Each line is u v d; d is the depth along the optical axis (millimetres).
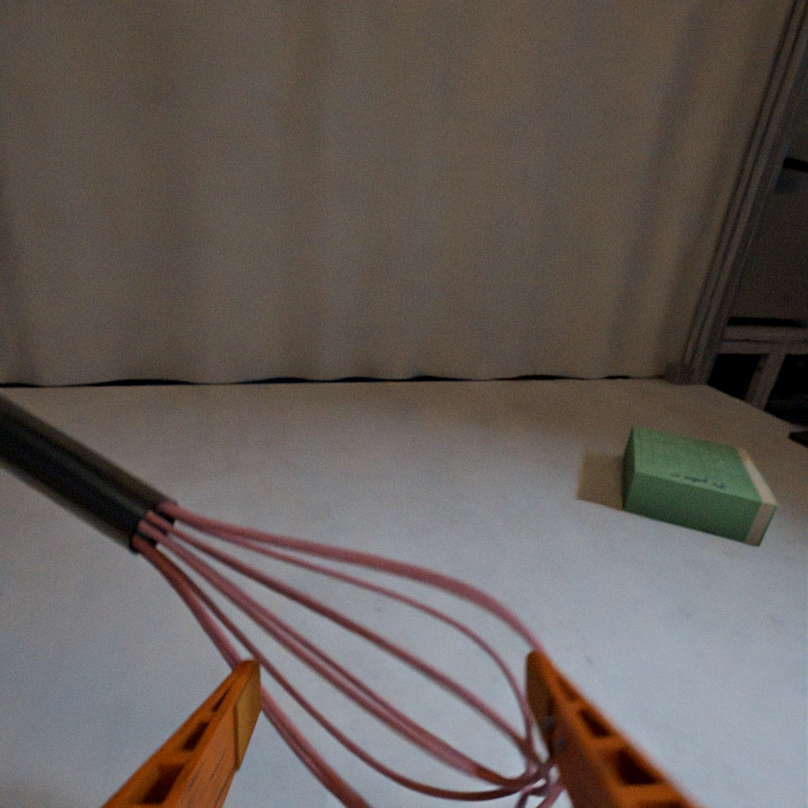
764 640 386
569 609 401
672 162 845
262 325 786
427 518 502
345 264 780
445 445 655
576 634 377
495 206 789
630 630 385
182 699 304
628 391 918
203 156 660
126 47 609
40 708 291
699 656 367
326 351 822
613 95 779
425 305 847
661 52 756
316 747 284
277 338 810
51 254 663
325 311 794
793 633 395
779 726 320
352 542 457
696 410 854
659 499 521
